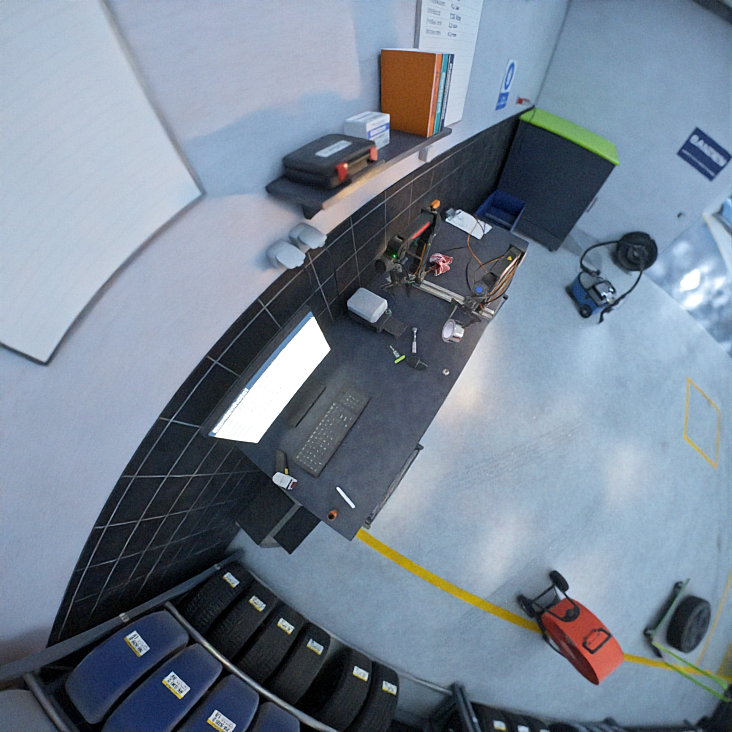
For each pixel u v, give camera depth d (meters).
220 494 1.097
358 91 0.494
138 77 0.144
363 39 0.364
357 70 0.435
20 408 0.207
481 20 0.519
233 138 0.358
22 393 0.208
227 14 0.156
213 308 0.590
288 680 0.757
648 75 0.904
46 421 0.266
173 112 0.233
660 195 1.805
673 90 0.843
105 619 0.486
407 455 1.014
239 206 0.482
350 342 1.205
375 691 0.838
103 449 0.425
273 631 0.965
